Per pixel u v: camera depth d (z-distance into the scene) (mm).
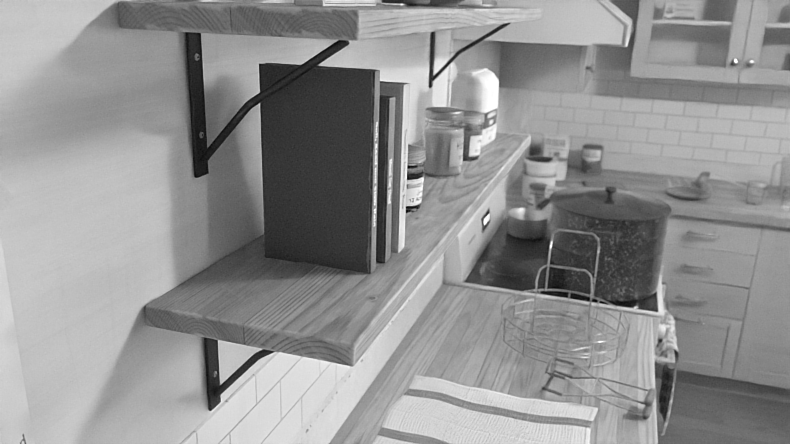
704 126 3461
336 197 852
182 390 860
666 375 2211
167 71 755
